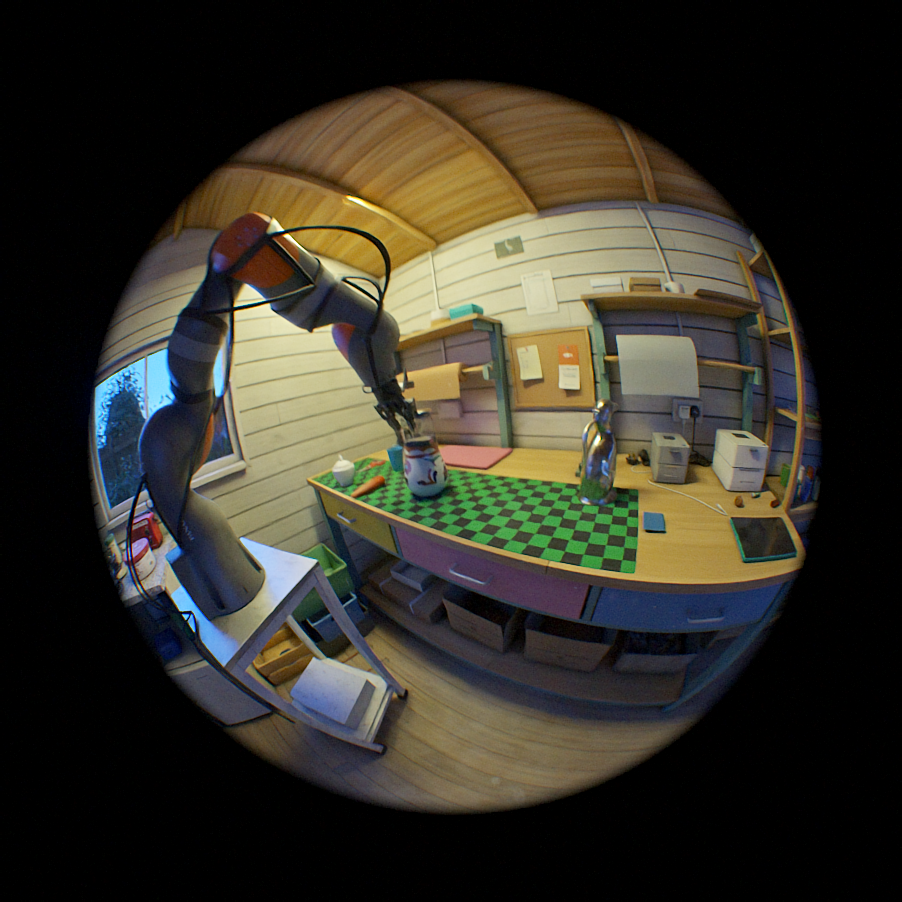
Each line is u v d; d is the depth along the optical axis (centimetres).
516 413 119.6
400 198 73.5
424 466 77.0
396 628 116.9
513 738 43.4
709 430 63.4
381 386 62.5
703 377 60.3
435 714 61.1
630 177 31.9
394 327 52.9
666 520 44.2
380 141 33.5
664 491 56.4
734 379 49.0
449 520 65.8
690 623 25.1
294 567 47.0
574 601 43.9
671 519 43.7
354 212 78.5
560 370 99.5
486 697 69.1
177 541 22.4
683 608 26.9
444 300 124.1
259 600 33.9
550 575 43.3
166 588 25.1
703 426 65.2
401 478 101.8
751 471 34.0
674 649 43.6
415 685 78.3
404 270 133.3
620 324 78.1
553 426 110.0
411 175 58.2
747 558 17.9
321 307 38.1
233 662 16.4
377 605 121.9
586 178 45.2
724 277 34.0
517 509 66.2
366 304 45.1
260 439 101.0
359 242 105.3
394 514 72.6
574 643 58.6
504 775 22.3
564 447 109.3
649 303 59.1
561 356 97.2
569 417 104.2
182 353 19.9
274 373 103.9
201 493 72.6
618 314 77.0
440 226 97.0
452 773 26.1
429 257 120.2
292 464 116.6
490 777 22.1
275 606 33.5
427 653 98.9
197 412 29.2
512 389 117.3
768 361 29.2
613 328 80.5
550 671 66.6
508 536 55.0
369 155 41.0
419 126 27.5
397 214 85.4
